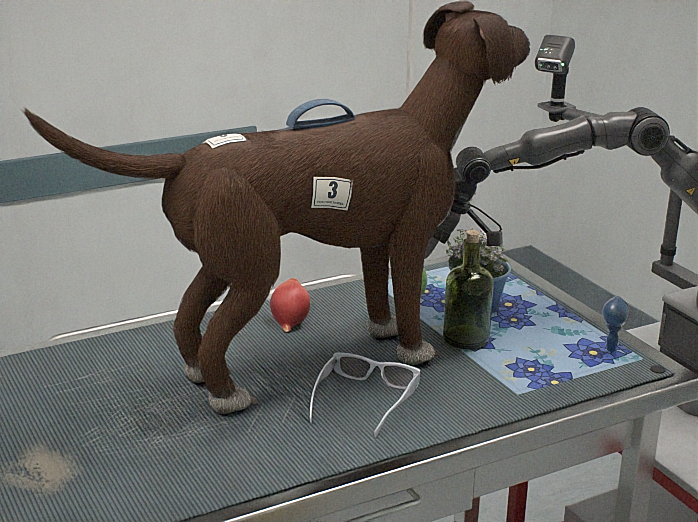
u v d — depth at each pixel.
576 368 1.869
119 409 1.732
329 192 1.663
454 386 1.810
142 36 3.210
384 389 1.798
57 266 3.344
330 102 1.678
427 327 1.993
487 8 3.732
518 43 1.790
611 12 3.605
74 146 1.507
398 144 1.705
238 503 1.527
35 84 3.116
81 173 3.254
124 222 3.394
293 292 1.957
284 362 1.871
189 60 3.303
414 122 1.729
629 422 1.903
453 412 1.739
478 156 1.899
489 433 1.695
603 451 1.899
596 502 2.425
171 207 1.603
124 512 1.501
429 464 1.630
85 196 3.305
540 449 1.822
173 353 1.893
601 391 1.805
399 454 1.636
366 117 1.713
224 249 1.597
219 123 3.423
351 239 1.732
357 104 3.630
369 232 1.732
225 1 3.289
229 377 1.708
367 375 1.808
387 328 1.934
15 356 1.875
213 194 1.572
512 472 1.811
